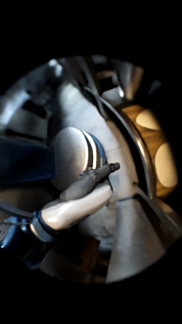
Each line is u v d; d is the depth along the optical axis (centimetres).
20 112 28.7
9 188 24.1
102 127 49.6
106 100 18.5
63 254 26.6
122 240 8.9
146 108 9.3
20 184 36.7
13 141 13.4
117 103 16.3
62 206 6.6
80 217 7.2
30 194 43.5
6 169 10.9
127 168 42.5
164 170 9.5
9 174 12.3
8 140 10.7
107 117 41.5
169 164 8.2
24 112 34.9
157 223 6.6
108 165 12.1
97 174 10.3
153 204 11.1
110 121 45.1
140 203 22.2
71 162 32.5
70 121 69.3
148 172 14.6
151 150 12.2
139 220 13.1
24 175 20.2
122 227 14.4
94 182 9.6
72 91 70.7
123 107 15.6
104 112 35.1
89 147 28.5
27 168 21.9
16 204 25.0
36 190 52.2
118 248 6.7
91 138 33.8
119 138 43.6
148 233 6.1
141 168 36.5
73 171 32.1
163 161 9.6
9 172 12.3
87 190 8.4
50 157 38.1
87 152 28.1
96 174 10.2
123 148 42.9
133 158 39.5
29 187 46.0
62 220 5.4
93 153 33.4
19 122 32.3
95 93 20.4
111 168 12.0
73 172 32.2
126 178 43.1
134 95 8.7
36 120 59.7
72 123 67.4
